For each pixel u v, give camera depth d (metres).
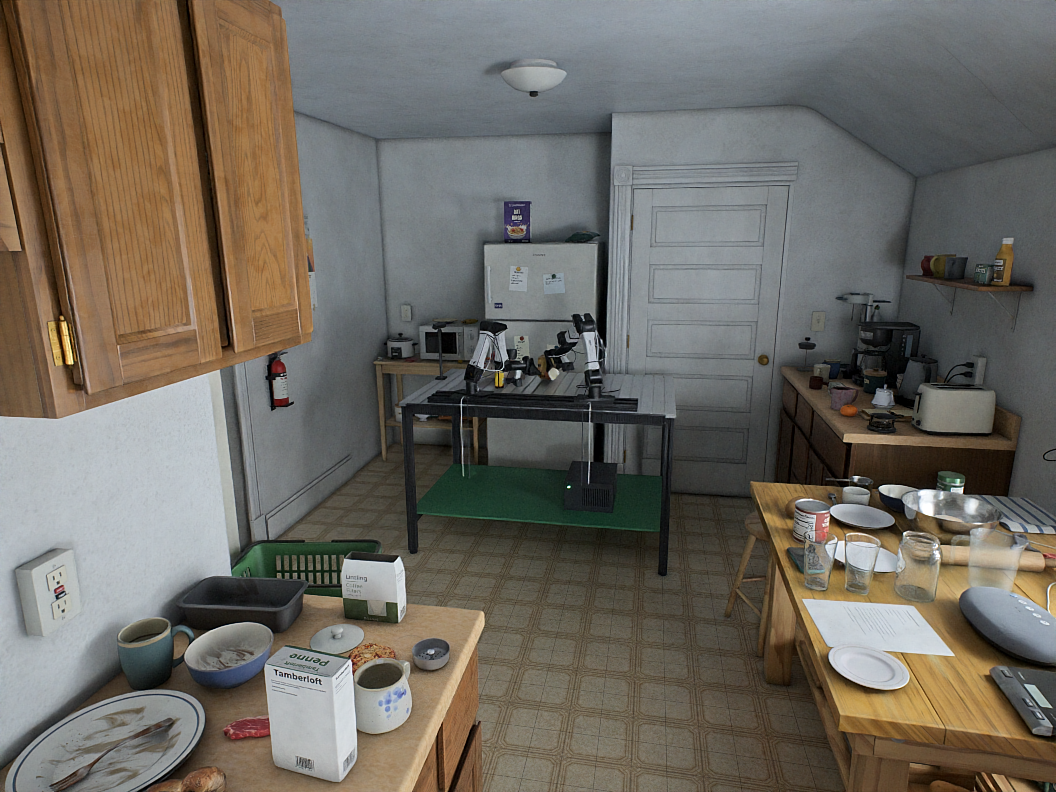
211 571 1.593
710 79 3.271
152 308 0.933
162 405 1.412
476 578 3.514
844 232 4.068
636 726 2.468
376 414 5.421
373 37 2.546
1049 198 2.614
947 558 2.003
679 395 4.481
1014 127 2.646
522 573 3.563
